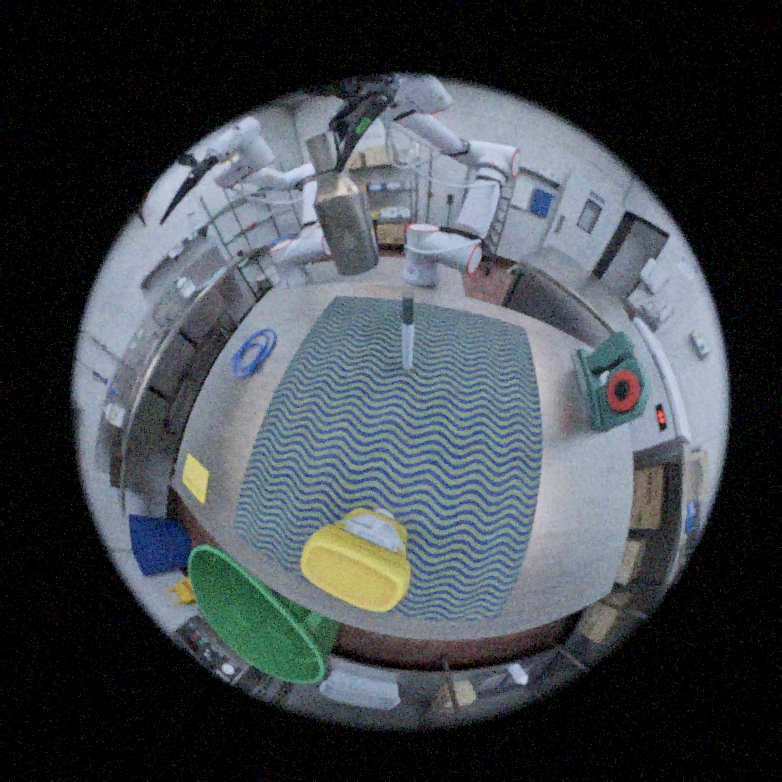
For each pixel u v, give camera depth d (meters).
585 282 0.576
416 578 0.169
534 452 0.229
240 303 1.499
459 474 0.226
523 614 0.114
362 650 0.465
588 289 0.534
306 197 0.346
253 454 0.238
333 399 0.274
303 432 0.253
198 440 0.244
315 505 0.211
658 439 0.356
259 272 1.563
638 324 0.529
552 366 0.295
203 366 1.243
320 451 0.242
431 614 0.139
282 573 0.161
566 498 0.195
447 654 0.426
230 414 0.269
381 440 0.247
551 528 0.179
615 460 0.203
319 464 0.235
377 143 0.688
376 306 0.358
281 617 0.339
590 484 0.196
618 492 0.173
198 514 0.178
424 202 1.594
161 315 0.536
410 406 0.266
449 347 0.308
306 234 0.430
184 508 0.808
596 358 0.245
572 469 0.213
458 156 0.186
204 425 0.259
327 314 0.357
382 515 0.171
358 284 0.403
